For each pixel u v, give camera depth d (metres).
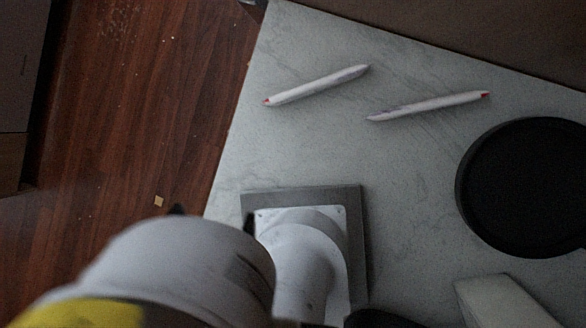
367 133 0.439
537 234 0.406
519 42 0.319
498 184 0.406
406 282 0.456
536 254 0.405
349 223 0.441
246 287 0.113
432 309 0.455
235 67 1.381
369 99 0.433
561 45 0.295
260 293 0.116
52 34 1.498
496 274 0.433
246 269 0.119
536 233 0.406
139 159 1.507
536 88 0.400
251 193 0.458
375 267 0.460
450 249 0.441
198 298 0.099
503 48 0.348
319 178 0.457
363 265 0.446
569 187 0.393
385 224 0.450
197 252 0.115
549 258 0.422
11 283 1.718
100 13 1.447
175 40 1.408
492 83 0.407
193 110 1.435
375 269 0.461
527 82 0.400
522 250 0.409
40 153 1.589
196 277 0.106
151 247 0.115
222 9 1.359
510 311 0.358
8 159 1.416
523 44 0.321
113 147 1.521
